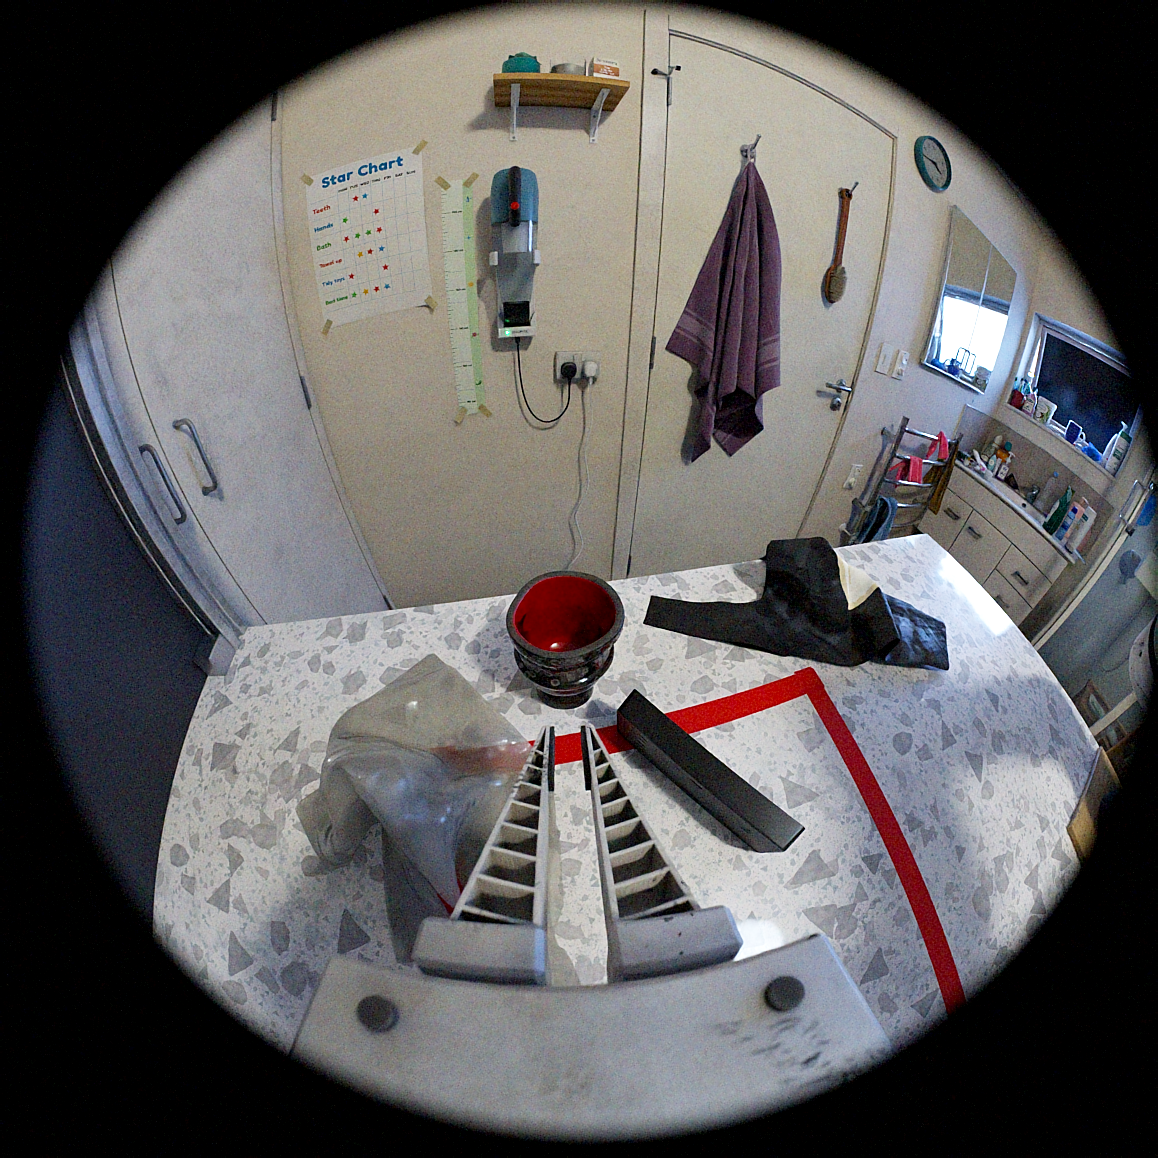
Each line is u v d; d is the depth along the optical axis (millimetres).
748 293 713
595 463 1085
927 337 869
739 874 200
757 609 387
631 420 997
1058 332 626
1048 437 875
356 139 336
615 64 283
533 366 852
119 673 149
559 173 522
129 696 156
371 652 342
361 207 467
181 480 333
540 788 99
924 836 188
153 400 247
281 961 105
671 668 346
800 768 261
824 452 1209
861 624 353
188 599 252
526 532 1207
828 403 1063
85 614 117
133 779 128
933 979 83
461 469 1006
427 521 1095
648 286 743
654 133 456
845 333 883
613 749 283
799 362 948
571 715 306
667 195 587
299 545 699
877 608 334
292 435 659
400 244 562
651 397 974
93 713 106
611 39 247
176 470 319
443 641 360
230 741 235
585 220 615
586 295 749
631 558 1368
